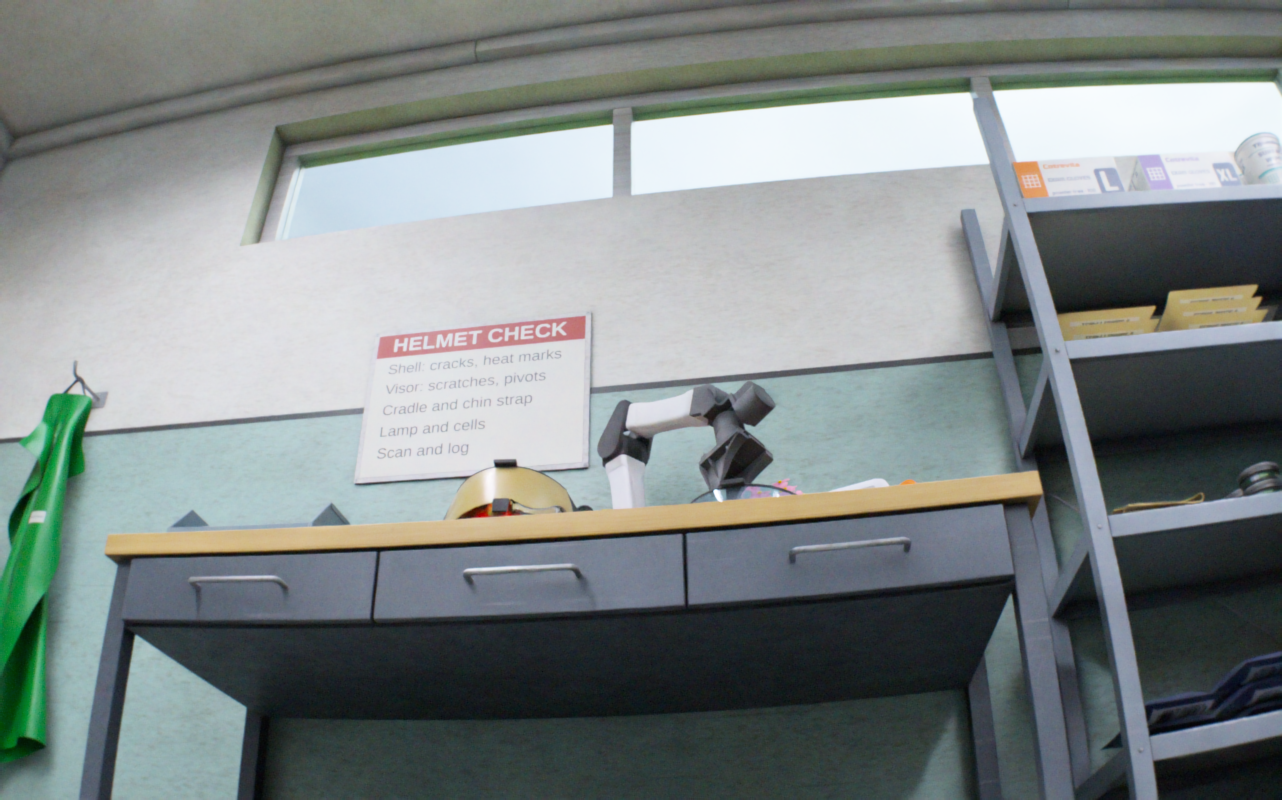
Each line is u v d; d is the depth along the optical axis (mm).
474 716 1921
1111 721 1809
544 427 2362
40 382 2704
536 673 1689
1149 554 1735
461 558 1542
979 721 1796
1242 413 2014
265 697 1869
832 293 2460
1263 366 1865
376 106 3099
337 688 1793
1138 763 1383
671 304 2511
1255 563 1813
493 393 2434
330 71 3170
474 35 3122
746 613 1466
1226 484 2030
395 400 2465
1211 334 1767
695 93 3041
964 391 2261
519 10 3047
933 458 2184
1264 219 2015
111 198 3095
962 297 2400
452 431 2392
